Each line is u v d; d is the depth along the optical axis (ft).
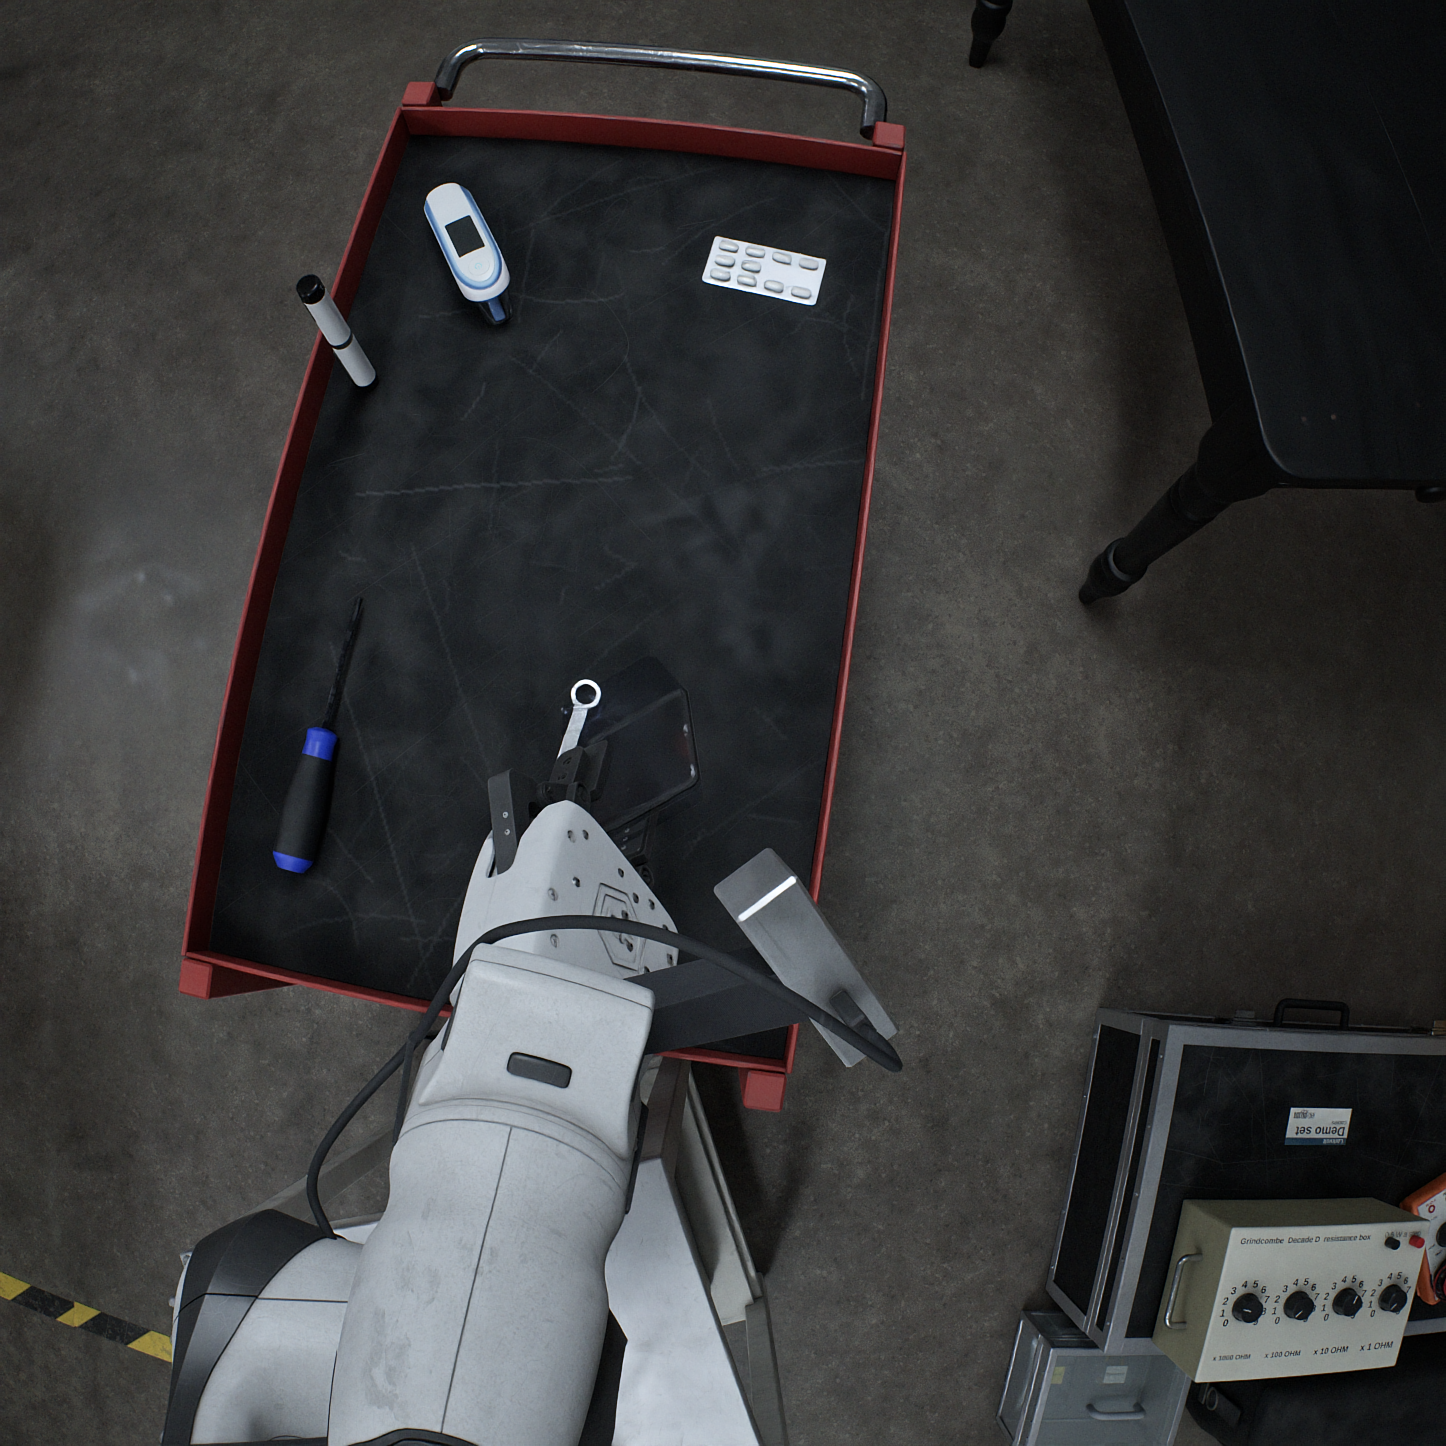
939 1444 4.780
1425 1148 4.143
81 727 5.356
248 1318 1.163
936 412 5.688
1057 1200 5.016
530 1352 0.991
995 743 5.398
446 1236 1.065
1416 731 5.434
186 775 5.323
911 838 5.317
